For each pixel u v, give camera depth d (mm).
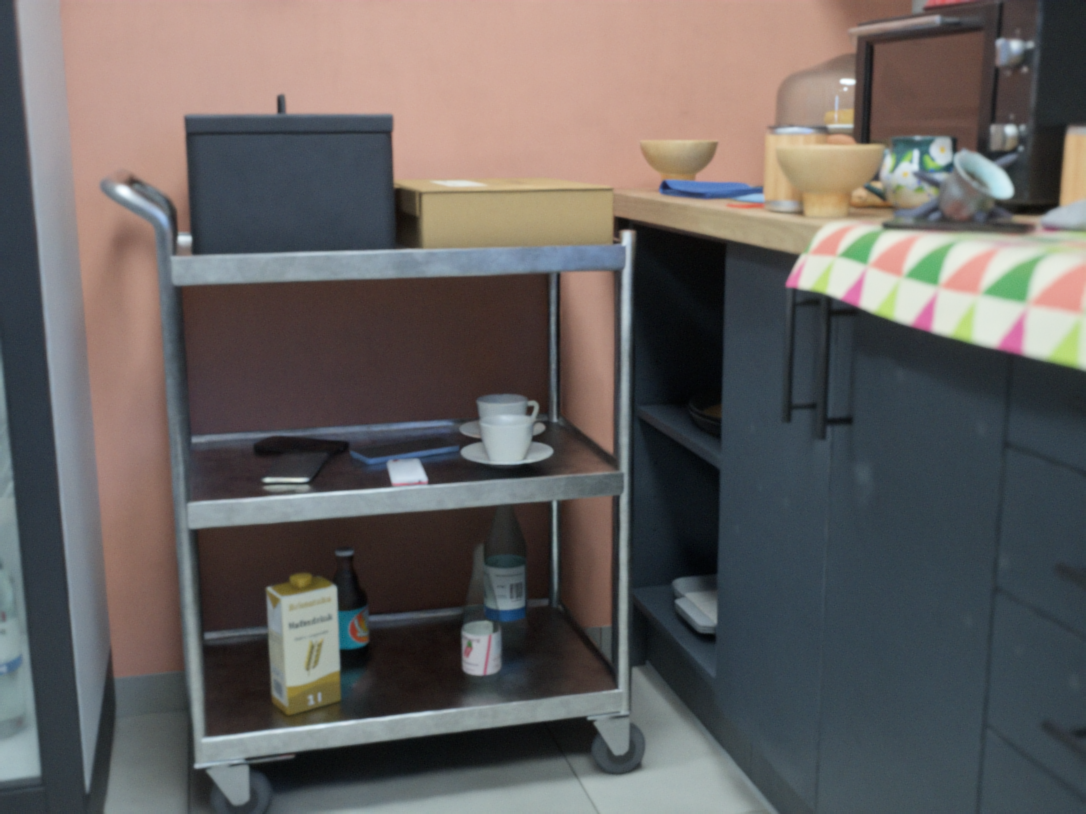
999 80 1596
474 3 2216
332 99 2188
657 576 2465
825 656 1627
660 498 2433
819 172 1539
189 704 1864
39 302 1541
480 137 2265
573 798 2024
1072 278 1040
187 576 1820
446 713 1966
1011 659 1245
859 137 1933
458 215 1839
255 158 1757
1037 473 1189
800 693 1704
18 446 1568
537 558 2456
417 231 1879
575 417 2417
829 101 2418
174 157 2142
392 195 1822
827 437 1587
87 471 2003
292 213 1785
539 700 2002
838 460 1563
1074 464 1137
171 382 1761
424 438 2224
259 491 1905
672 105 2342
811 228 1507
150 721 2292
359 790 2051
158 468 2240
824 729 1642
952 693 1349
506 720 1994
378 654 2207
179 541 1811
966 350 1287
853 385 1515
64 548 1632
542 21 2251
